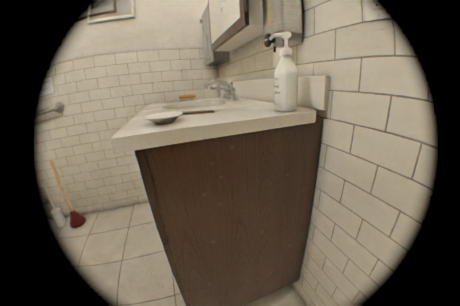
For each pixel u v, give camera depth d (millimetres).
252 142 430
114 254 991
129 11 1063
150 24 1144
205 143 388
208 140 388
